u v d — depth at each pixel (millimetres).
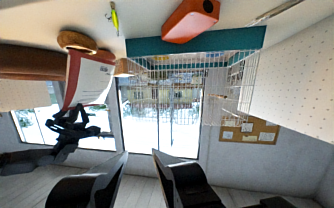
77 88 285
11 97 630
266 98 393
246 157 2034
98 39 318
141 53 319
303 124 269
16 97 649
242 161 2067
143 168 2524
